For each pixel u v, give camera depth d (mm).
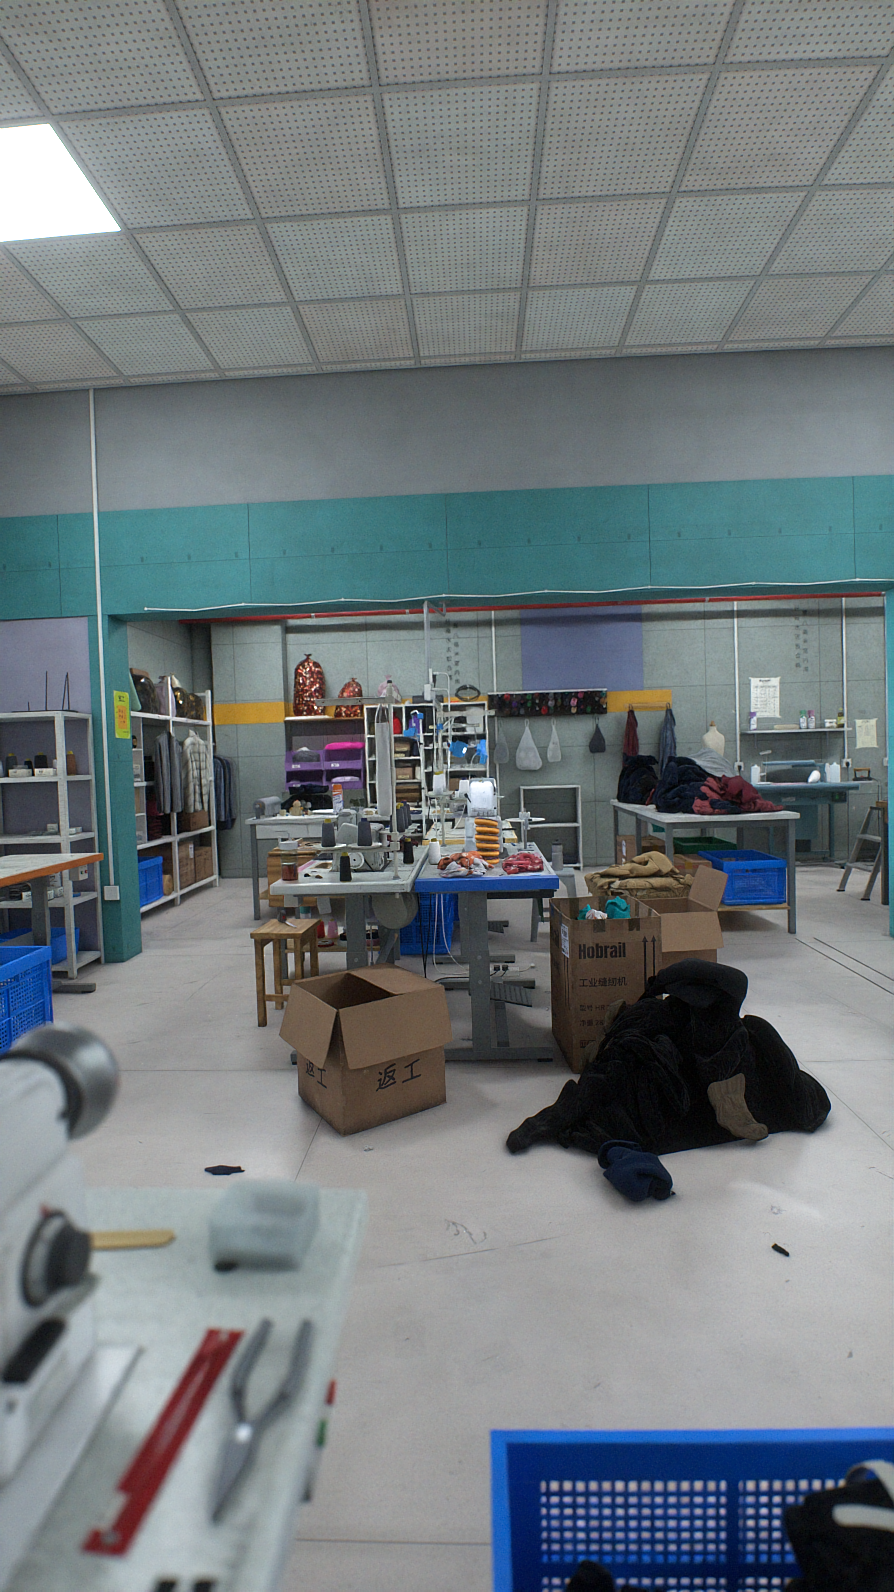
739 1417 1323
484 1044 2964
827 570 4379
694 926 3815
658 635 7934
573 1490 913
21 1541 429
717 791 5079
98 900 4619
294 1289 648
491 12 2293
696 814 4961
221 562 4543
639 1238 1844
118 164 2842
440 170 2940
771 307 3933
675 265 3571
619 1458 908
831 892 6175
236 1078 2882
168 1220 753
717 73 2523
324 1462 1264
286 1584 1067
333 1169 2211
